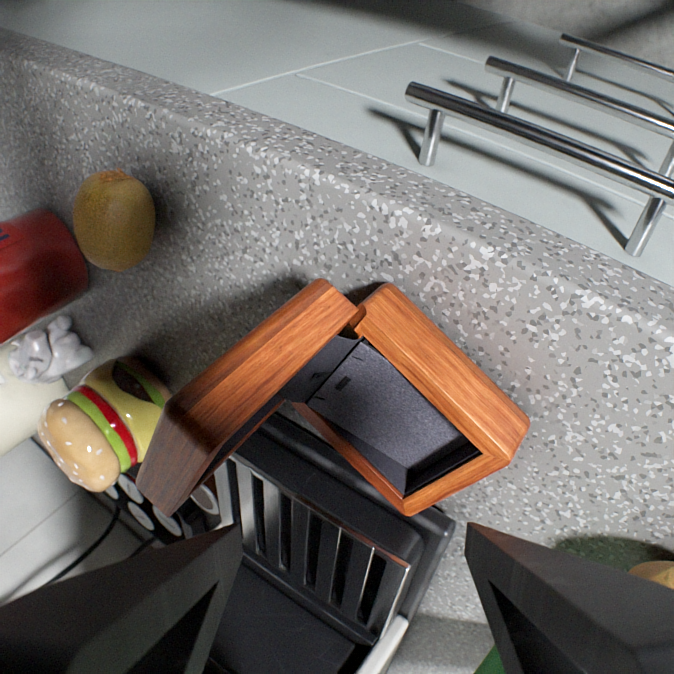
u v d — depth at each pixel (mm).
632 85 581
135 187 277
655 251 280
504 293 204
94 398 377
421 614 373
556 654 101
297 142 246
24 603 76
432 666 411
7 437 513
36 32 458
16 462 772
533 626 107
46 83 303
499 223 213
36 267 353
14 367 438
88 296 415
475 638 350
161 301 352
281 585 361
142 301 367
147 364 413
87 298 418
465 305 217
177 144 265
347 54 486
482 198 295
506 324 211
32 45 328
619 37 836
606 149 391
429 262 217
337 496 290
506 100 386
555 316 196
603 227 291
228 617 347
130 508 549
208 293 316
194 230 293
